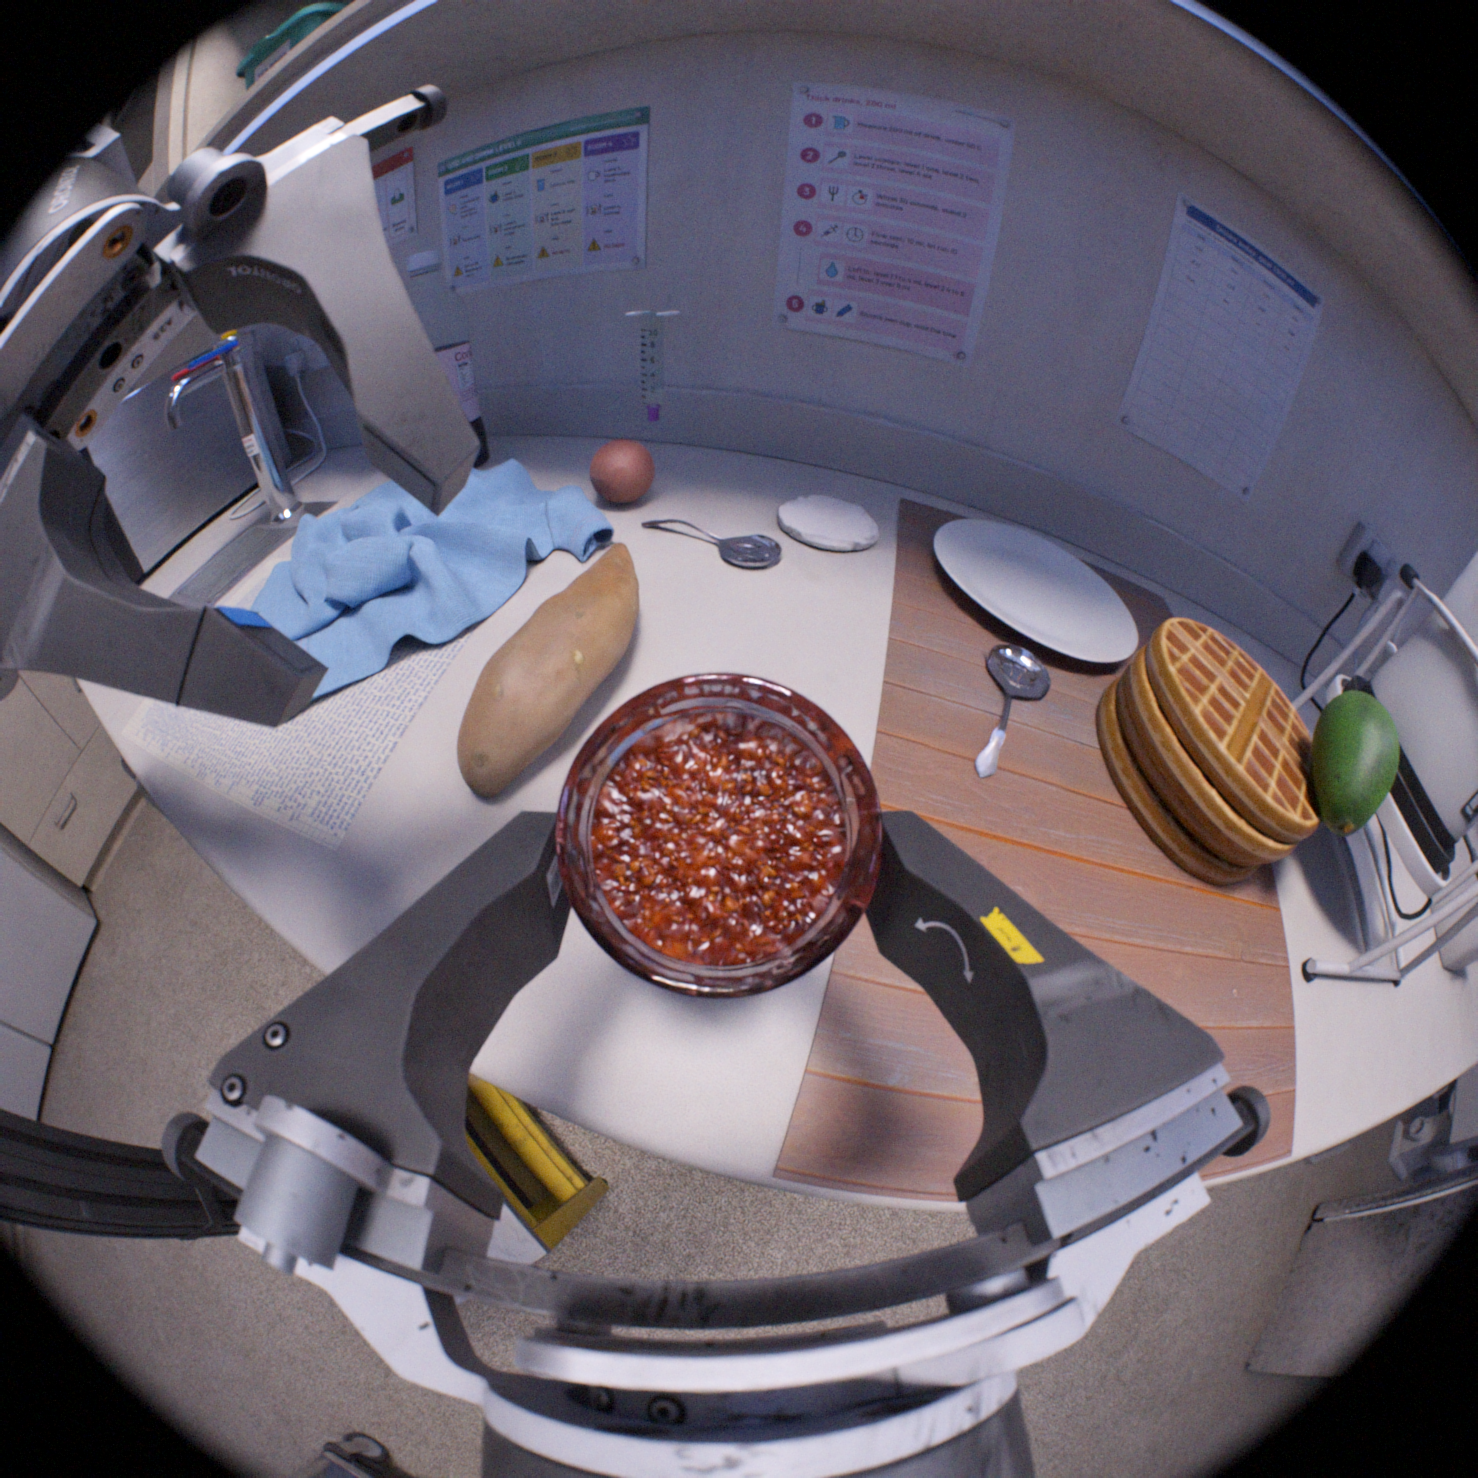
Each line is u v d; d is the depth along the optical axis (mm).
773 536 398
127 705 252
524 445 540
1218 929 191
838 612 337
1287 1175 447
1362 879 199
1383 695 141
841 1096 158
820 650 311
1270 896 200
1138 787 234
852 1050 169
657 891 111
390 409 54
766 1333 516
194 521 455
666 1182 733
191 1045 664
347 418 581
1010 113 146
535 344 478
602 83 192
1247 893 203
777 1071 166
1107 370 320
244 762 231
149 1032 626
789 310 394
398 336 50
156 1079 552
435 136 226
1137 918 200
